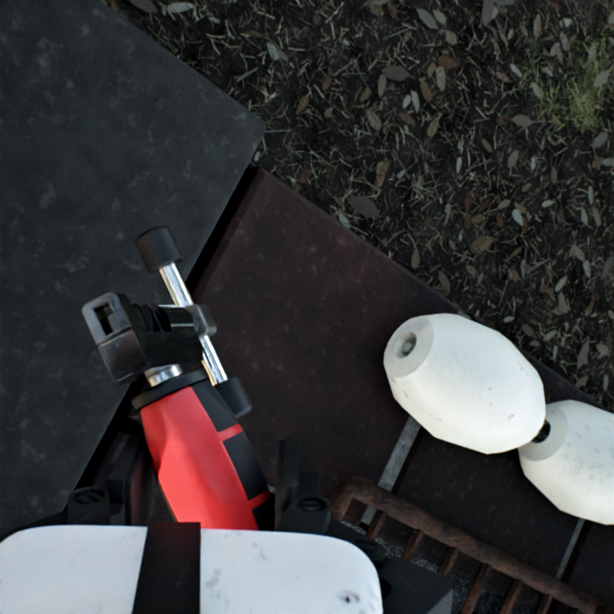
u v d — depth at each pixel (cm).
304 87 115.0
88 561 20.3
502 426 59.1
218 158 55.2
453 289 130.7
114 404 53.1
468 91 129.0
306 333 60.0
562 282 142.3
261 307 58.1
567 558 75.9
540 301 140.1
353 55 118.4
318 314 60.4
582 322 145.4
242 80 110.3
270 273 58.2
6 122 48.5
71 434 51.8
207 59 107.7
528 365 61.4
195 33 106.6
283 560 20.7
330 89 117.0
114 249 52.2
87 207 51.2
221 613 18.2
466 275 131.8
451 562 65.6
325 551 21.4
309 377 60.5
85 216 51.2
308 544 21.7
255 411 58.5
